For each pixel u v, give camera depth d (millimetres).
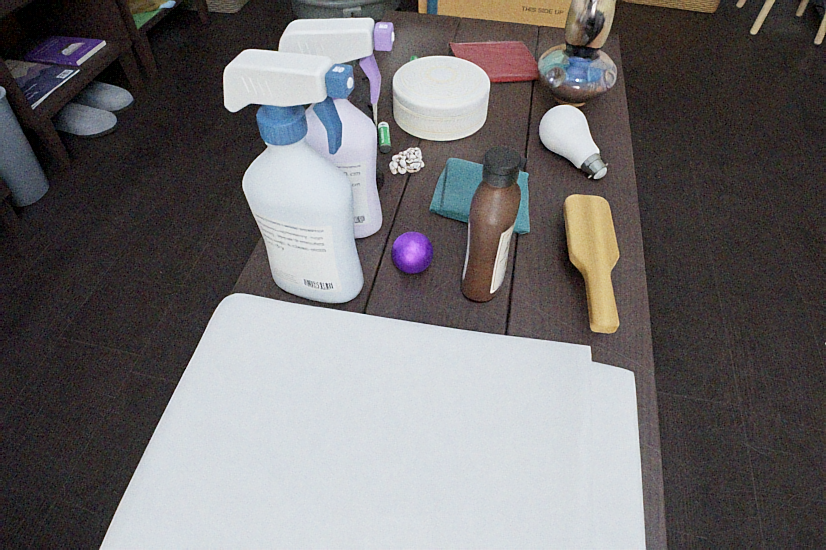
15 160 1164
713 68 1683
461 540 346
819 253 1154
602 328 450
